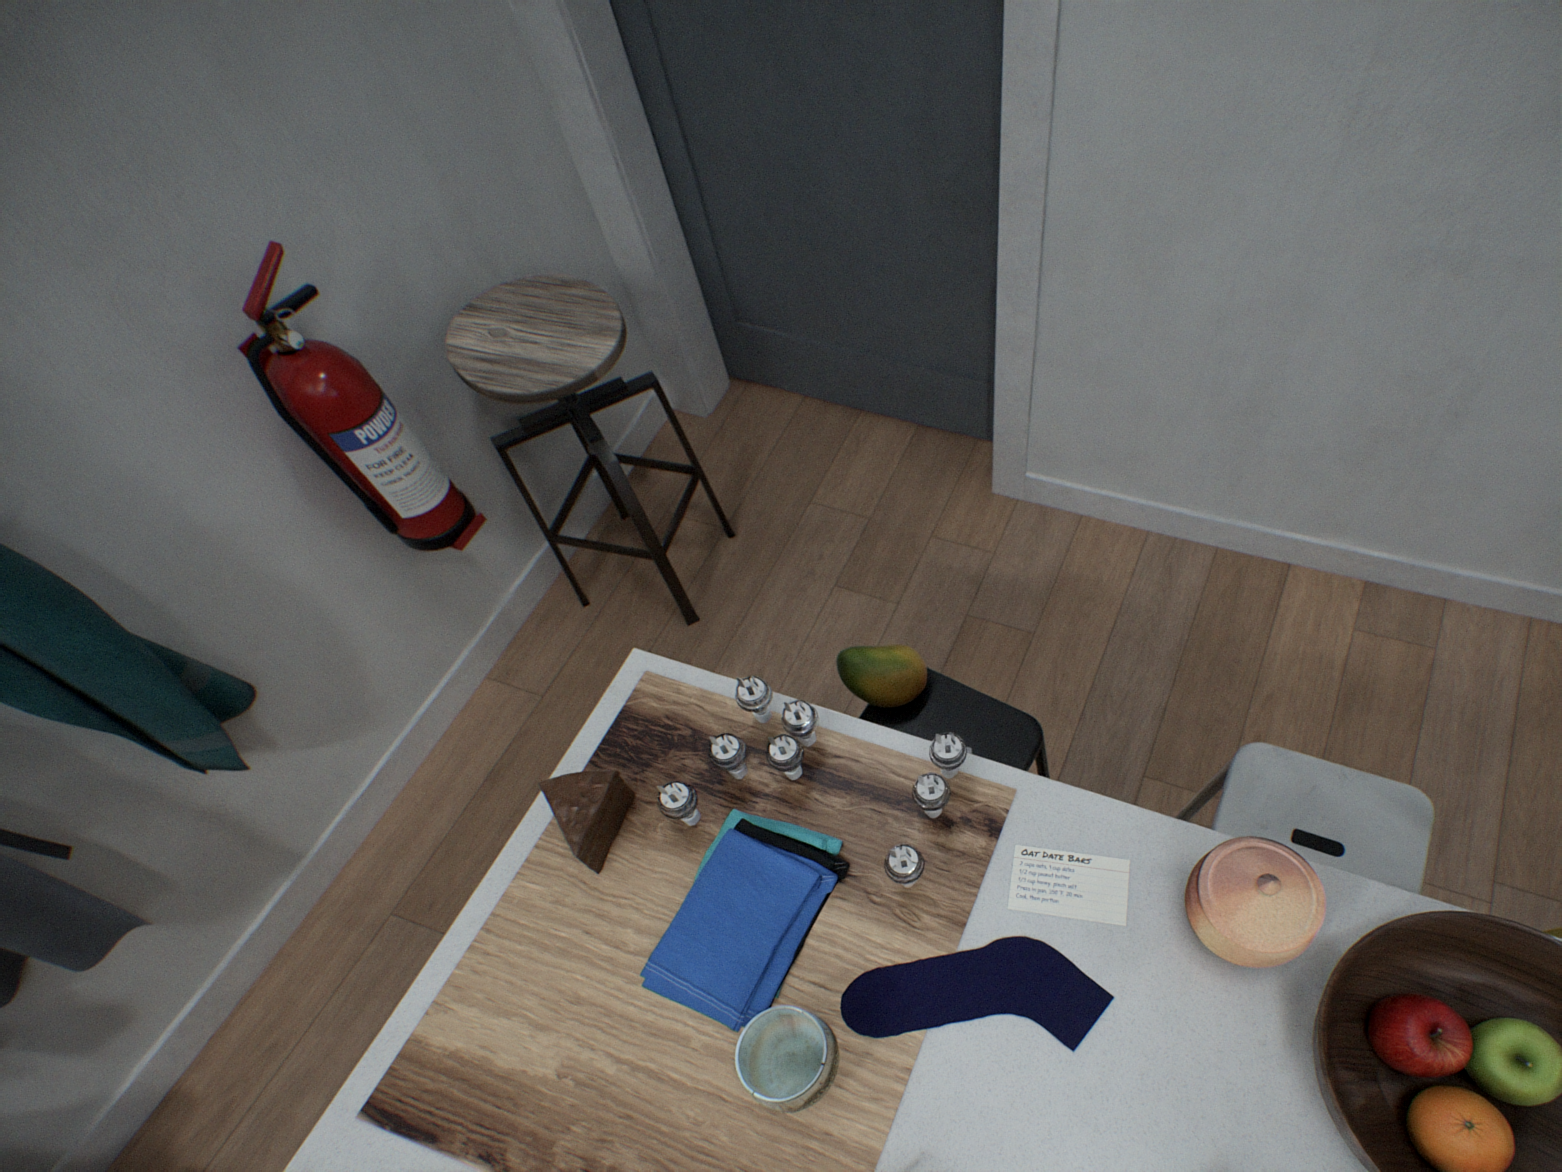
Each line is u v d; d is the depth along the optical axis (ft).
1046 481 7.597
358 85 5.227
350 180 5.310
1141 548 7.579
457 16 5.658
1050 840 3.250
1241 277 5.626
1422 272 5.269
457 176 5.911
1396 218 5.085
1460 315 5.396
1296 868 2.809
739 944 3.050
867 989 3.025
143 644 4.583
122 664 4.516
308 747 6.097
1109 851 3.220
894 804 3.340
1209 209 5.365
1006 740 4.409
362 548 6.007
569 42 5.948
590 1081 2.950
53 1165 5.544
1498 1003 2.848
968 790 3.351
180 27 4.456
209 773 5.552
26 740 4.685
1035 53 4.982
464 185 5.973
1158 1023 2.943
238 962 6.107
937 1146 2.811
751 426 8.457
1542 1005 2.798
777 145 6.595
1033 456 7.471
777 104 6.351
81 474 4.550
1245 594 7.307
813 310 7.705
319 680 6.014
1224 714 6.818
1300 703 6.827
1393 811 4.141
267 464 5.307
